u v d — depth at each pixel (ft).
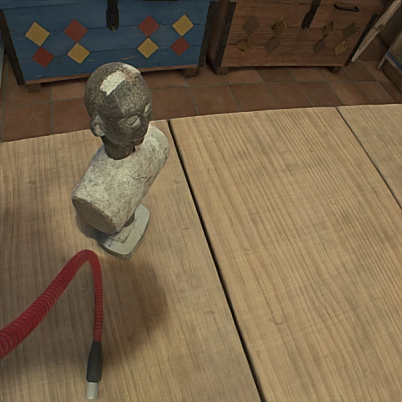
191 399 0.637
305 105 5.499
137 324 0.701
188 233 0.841
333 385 0.692
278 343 0.728
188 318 0.728
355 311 0.798
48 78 4.485
